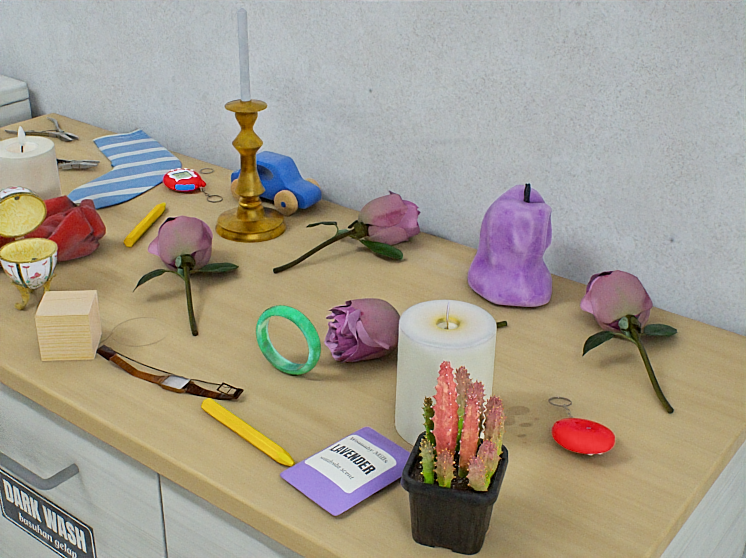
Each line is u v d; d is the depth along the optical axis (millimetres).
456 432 732
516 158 1154
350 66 1255
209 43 1393
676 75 1004
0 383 1025
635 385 956
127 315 1060
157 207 1285
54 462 1014
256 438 855
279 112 1359
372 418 902
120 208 1308
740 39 953
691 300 1082
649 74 1021
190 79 1443
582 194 1118
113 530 989
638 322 1000
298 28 1285
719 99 986
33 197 1077
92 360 980
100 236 1176
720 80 979
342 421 897
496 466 724
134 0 1456
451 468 711
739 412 919
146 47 1477
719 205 1025
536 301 1076
